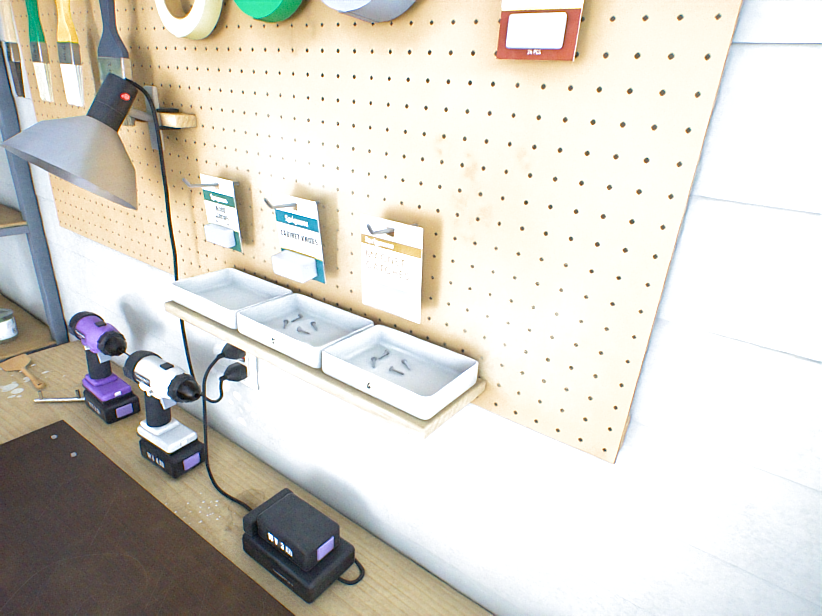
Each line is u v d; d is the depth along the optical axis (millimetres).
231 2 665
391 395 529
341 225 665
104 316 1276
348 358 617
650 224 444
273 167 710
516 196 510
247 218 778
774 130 395
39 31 894
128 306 1174
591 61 435
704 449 499
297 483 963
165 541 739
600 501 582
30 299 1581
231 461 1004
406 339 633
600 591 622
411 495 778
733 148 413
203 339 1014
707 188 431
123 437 1050
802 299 416
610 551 595
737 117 407
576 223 482
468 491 702
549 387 551
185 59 755
